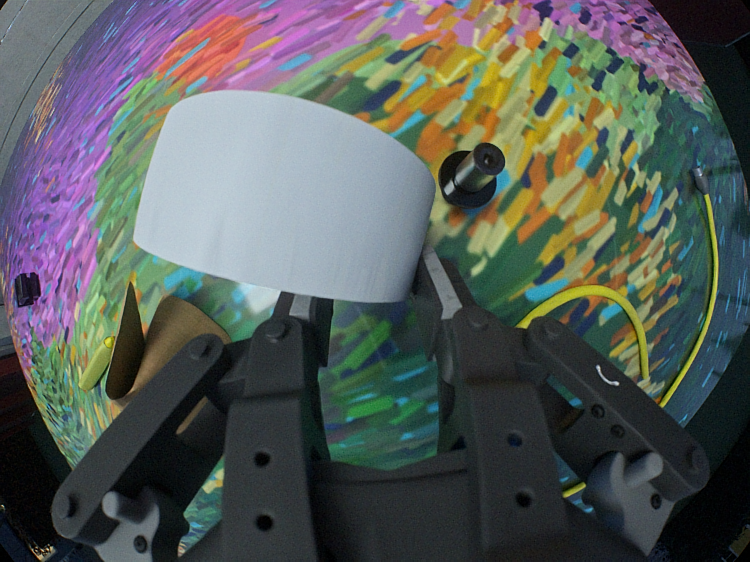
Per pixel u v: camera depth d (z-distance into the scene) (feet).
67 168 0.515
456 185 0.386
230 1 0.448
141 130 0.490
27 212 0.551
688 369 0.459
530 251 0.470
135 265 0.516
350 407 0.510
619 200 0.447
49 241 0.542
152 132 0.489
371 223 0.185
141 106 0.485
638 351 0.469
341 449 0.520
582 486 0.483
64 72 0.488
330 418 0.515
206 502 0.572
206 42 0.463
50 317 0.569
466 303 0.230
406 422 0.507
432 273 0.249
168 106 0.481
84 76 0.485
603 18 0.386
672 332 0.457
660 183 0.430
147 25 0.460
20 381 2.357
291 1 0.445
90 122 0.497
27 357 0.626
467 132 0.459
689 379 0.460
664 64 0.376
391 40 0.448
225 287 0.505
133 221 0.508
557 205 0.459
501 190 0.464
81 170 0.511
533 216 0.464
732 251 0.410
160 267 0.512
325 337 0.248
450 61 0.446
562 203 0.458
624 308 0.450
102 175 0.506
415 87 0.456
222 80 0.471
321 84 0.464
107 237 0.518
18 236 0.569
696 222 0.425
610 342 0.472
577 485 0.496
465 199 0.386
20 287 0.458
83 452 0.631
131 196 0.504
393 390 0.503
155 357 0.346
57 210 0.530
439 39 0.441
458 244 0.476
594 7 0.384
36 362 0.614
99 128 0.497
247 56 0.464
